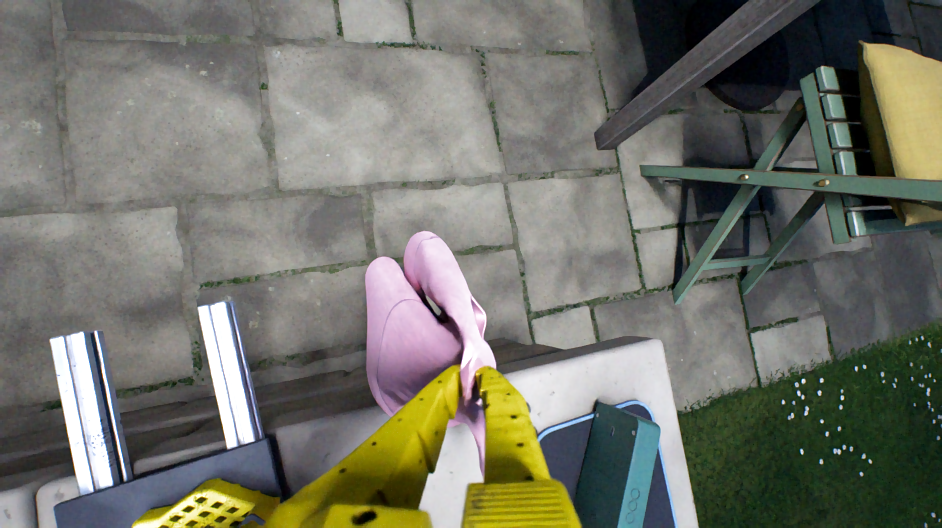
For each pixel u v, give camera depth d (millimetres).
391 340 195
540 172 960
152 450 271
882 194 547
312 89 818
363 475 75
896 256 1351
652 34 1131
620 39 1092
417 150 870
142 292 684
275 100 792
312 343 757
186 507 219
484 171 914
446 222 870
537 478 68
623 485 277
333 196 807
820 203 890
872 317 1270
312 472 275
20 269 637
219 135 754
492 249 893
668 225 1063
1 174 645
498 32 973
